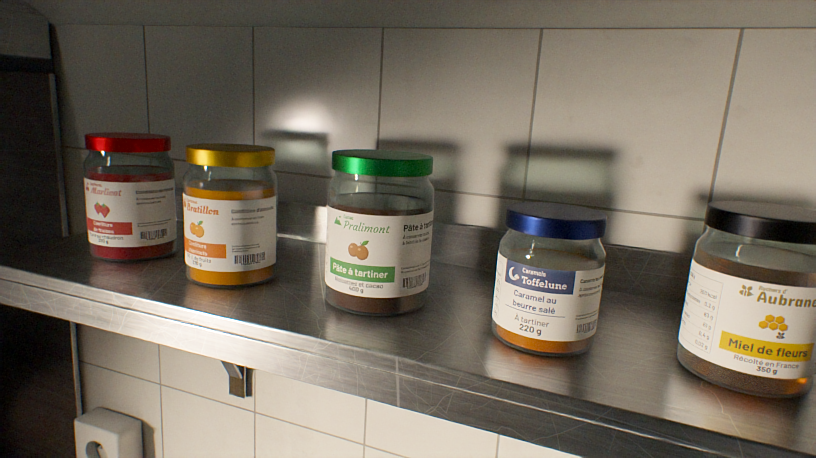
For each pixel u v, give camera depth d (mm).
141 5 665
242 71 621
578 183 509
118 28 675
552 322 356
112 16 685
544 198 522
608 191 500
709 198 471
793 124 440
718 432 290
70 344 797
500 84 518
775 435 290
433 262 564
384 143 573
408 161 394
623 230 502
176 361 744
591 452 316
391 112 564
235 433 728
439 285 494
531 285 356
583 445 317
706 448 292
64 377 816
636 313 453
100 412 800
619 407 307
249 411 712
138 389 781
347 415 655
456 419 344
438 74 538
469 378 336
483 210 547
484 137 533
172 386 755
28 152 755
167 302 420
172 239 535
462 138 541
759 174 455
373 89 566
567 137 505
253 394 704
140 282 460
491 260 543
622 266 498
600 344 388
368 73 565
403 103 557
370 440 649
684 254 487
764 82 442
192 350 417
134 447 781
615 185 497
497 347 374
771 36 435
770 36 435
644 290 495
